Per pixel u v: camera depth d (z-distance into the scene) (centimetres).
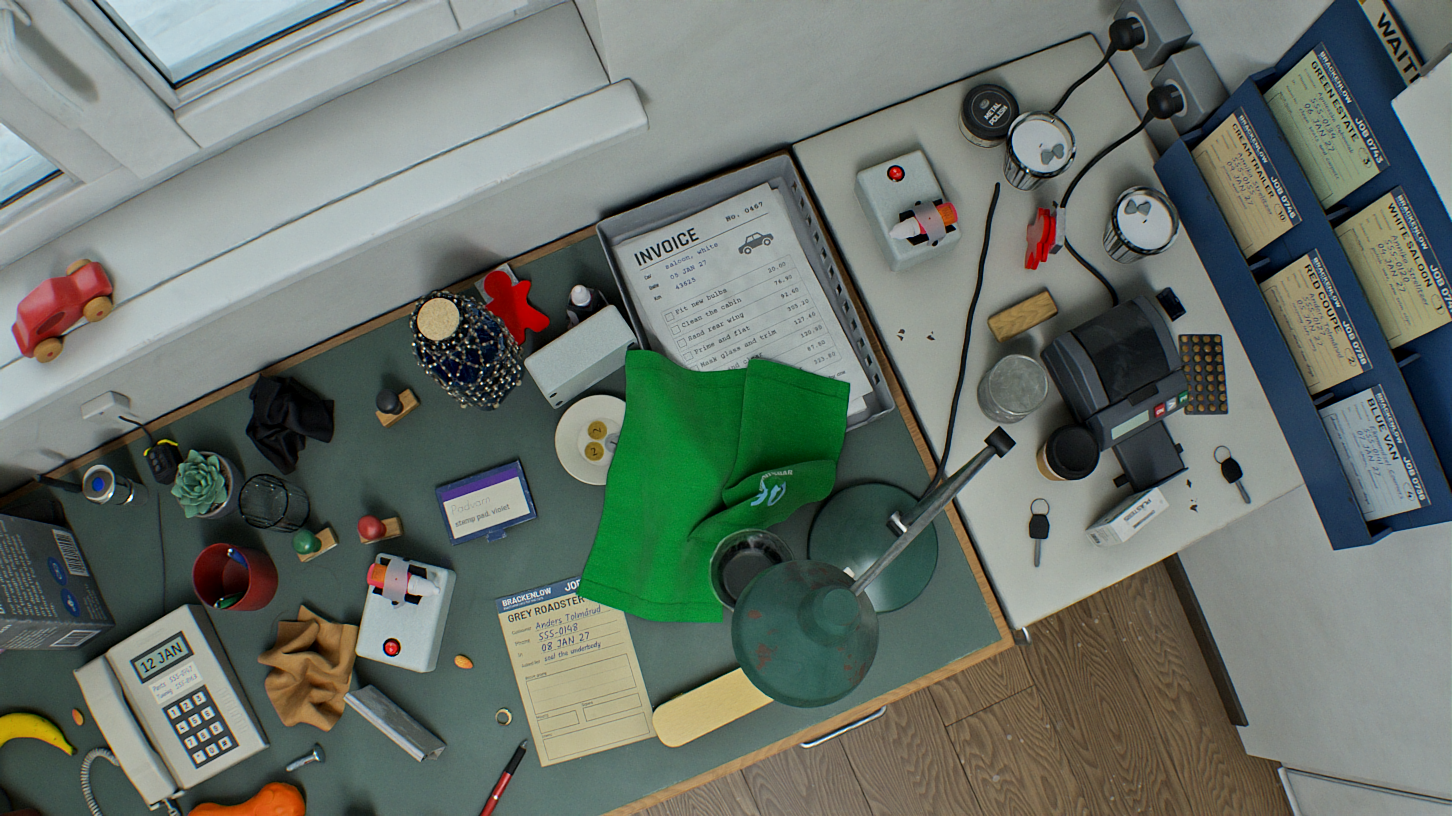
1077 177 156.2
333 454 149.1
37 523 136.2
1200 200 141.9
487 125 119.0
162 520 147.2
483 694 144.0
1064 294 153.9
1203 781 214.1
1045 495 149.2
